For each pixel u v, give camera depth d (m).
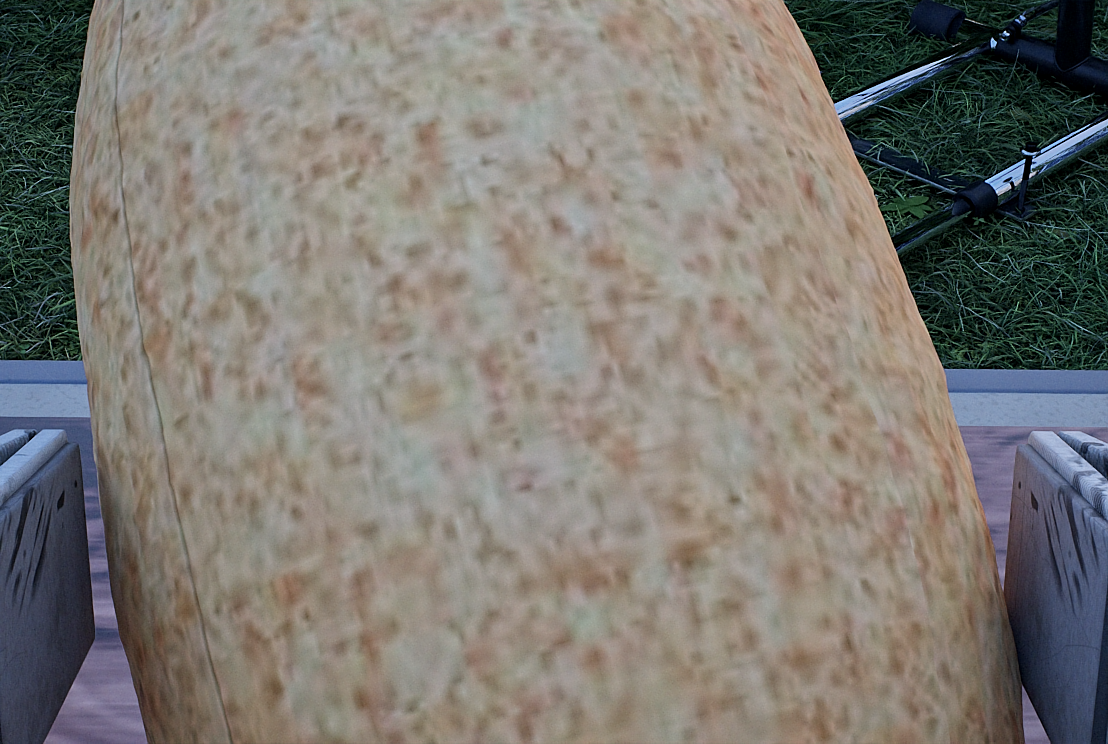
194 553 0.118
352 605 0.111
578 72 0.123
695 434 0.113
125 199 0.129
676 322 0.115
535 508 0.110
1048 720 0.123
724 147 0.123
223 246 0.121
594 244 0.116
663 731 0.108
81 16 2.484
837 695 0.111
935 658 0.116
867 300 0.125
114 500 0.128
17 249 1.930
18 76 2.300
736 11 0.133
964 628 0.118
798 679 0.110
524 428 0.111
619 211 0.118
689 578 0.110
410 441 0.112
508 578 0.109
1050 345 1.747
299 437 0.114
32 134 2.163
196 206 0.124
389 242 0.116
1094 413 0.432
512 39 0.124
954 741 0.115
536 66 0.123
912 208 2.004
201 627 0.117
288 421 0.115
